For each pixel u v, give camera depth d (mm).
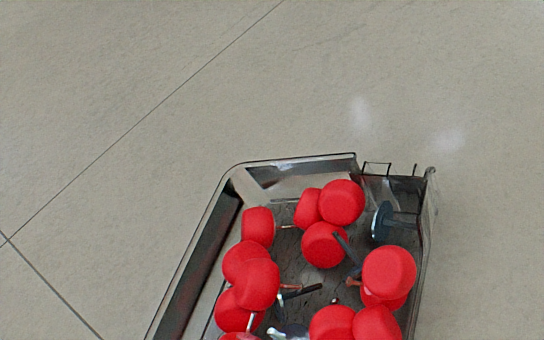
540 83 581
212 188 526
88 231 503
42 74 687
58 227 509
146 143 578
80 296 454
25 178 559
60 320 439
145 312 440
